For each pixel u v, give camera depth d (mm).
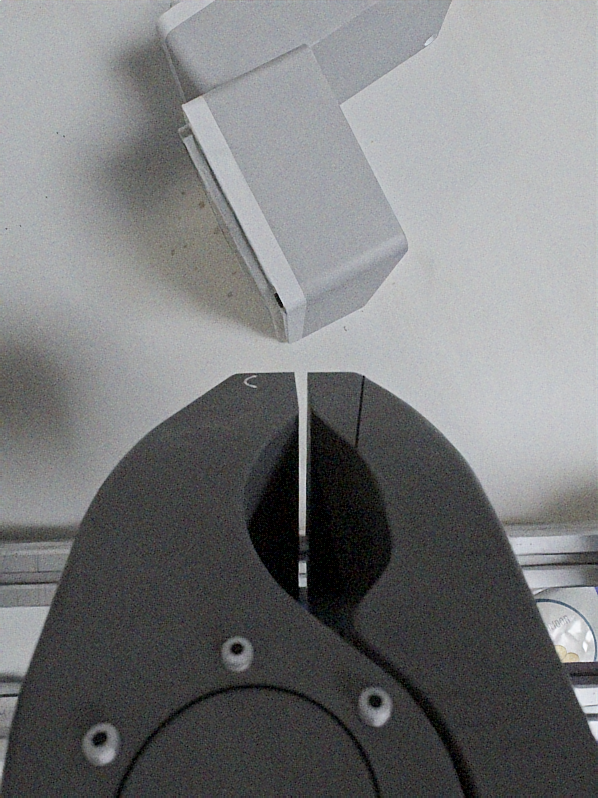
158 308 352
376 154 352
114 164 351
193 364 352
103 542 86
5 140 350
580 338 354
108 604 77
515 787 59
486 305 353
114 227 351
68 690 67
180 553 84
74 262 351
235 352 352
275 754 62
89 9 350
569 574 324
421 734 64
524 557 329
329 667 70
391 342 353
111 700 67
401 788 59
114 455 352
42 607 352
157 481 97
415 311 353
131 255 351
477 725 64
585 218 353
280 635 73
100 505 92
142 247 351
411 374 353
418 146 352
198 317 352
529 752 62
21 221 351
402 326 353
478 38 352
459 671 69
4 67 350
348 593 126
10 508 352
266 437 110
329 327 352
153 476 98
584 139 353
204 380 352
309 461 136
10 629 352
